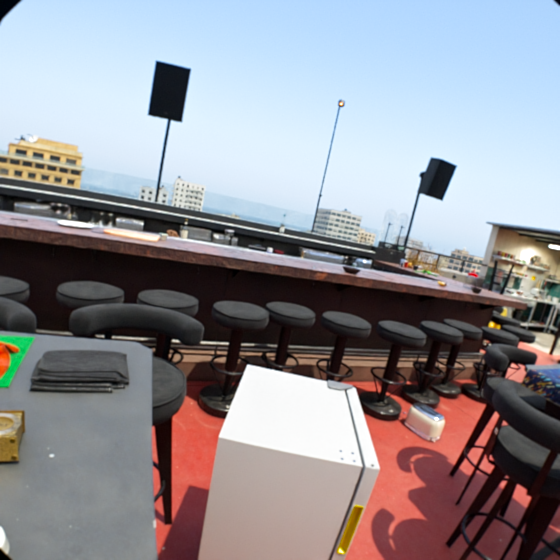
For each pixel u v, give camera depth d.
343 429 1.041
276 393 1.179
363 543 1.532
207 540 0.959
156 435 1.303
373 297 3.540
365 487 0.894
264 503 0.920
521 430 1.113
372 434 2.525
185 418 2.257
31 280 2.364
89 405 0.641
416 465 2.231
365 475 0.887
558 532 1.668
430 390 3.376
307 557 0.953
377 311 3.607
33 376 0.648
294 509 0.919
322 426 1.035
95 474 0.480
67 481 0.451
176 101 4.197
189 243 2.895
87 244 2.213
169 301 2.183
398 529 1.651
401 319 3.760
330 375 2.661
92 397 0.669
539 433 1.055
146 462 0.534
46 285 2.413
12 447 0.441
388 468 2.154
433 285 3.715
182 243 2.798
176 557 1.278
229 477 0.909
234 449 0.891
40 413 0.577
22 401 0.593
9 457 0.439
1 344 0.710
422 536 1.620
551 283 9.173
